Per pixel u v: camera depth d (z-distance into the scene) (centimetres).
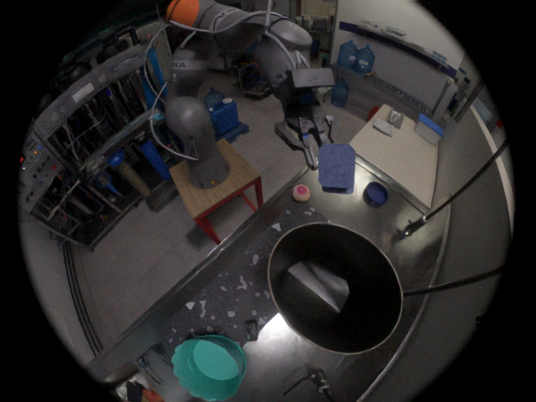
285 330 43.5
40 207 88.6
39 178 57.7
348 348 19.8
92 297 106.1
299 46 26.2
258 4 199.3
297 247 36.9
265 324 44.7
